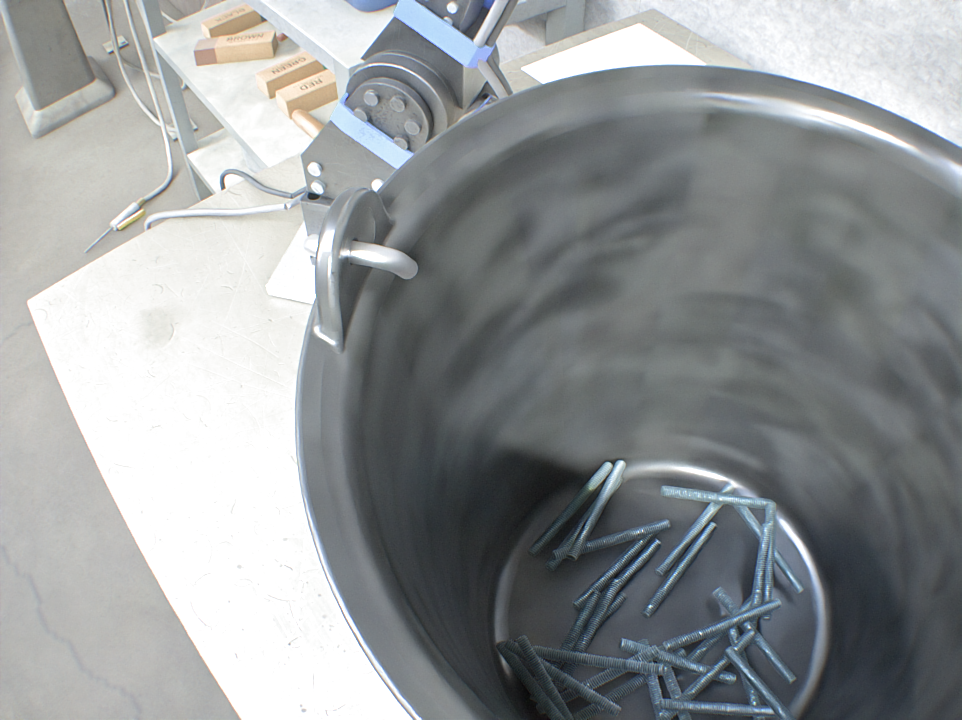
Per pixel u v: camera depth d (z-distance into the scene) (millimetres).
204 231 628
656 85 311
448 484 348
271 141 1276
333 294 224
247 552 472
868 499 403
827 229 347
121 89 2229
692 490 459
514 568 460
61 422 1539
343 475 213
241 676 427
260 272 601
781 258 368
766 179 340
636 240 364
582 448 467
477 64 423
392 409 272
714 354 424
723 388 440
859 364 380
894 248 332
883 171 313
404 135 460
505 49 1184
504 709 291
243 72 1402
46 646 1261
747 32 799
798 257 364
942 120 655
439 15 409
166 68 1575
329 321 230
